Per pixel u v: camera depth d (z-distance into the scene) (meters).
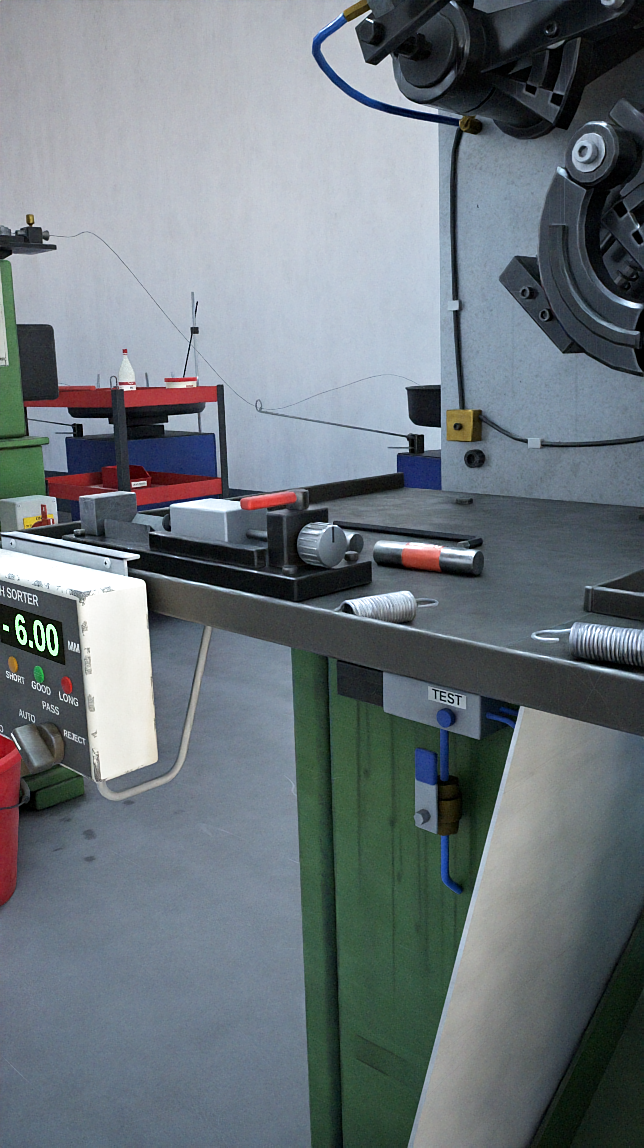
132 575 0.499
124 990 1.460
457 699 0.612
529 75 0.640
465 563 0.523
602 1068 0.544
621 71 0.706
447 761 0.648
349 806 0.747
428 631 0.368
